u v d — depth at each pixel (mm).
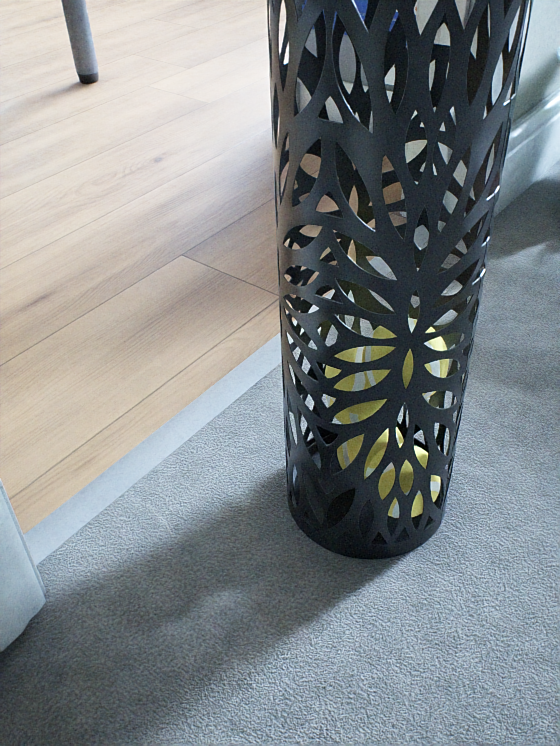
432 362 554
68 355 925
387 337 560
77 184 1291
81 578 675
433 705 576
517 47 423
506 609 636
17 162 1368
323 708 577
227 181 1281
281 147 476
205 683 595
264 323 962
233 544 697
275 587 660
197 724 571
